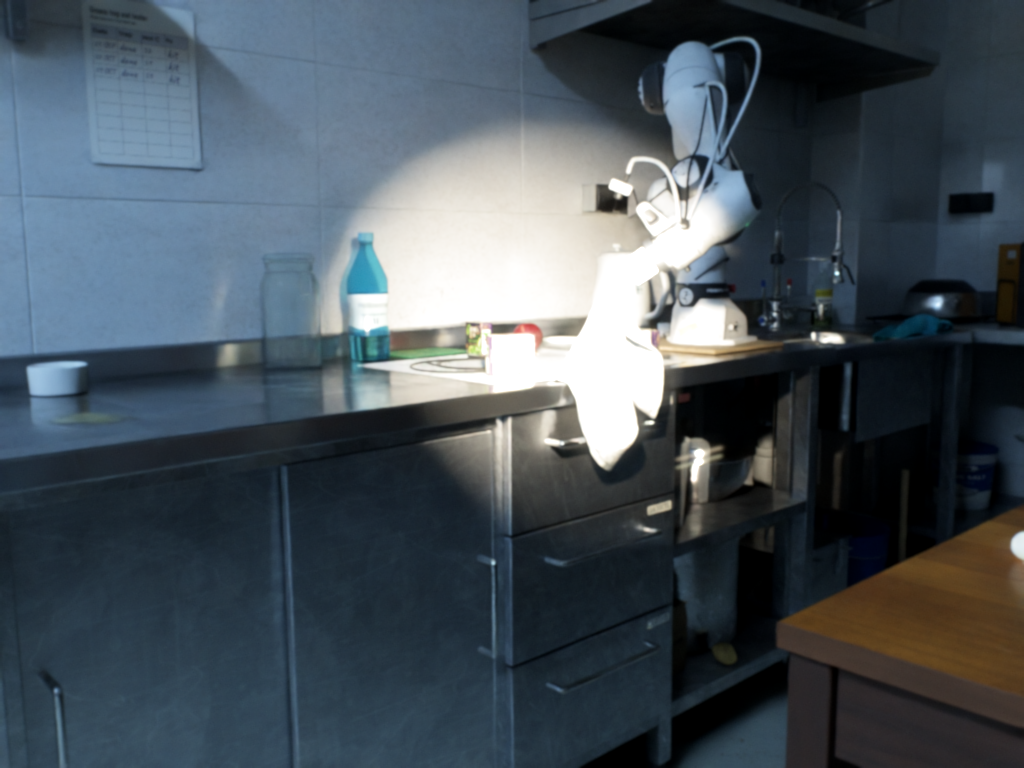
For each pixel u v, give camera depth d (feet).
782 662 8.136
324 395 4.966
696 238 5.213
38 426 4.113
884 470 11.872
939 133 12.038
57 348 5.731
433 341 7.514
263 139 6.507
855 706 2.703
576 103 8.504
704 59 5.882
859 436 8.660
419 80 7.334
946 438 10.134
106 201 5.845
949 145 12.052
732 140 10.131
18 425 4.142
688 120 5.808
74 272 5.757
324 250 6.909
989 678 2.423
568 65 8.393
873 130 10.899
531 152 8.191
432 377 5.668
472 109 7.712
